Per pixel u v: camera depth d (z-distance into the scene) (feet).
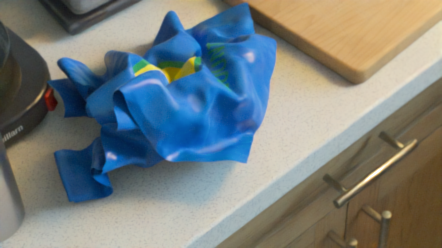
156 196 3.007
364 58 3.229
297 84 3.279
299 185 3.451
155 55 3.224
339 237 3.786
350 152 3.577
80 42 3.535
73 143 3.195
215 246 2.999
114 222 2.954
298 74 3.311
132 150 2.962
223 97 2.959
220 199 2.974
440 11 3.367
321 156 3.131
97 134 3.212
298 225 3.588
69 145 3.191
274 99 3.242
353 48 3.267
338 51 3.264
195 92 2.919
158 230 2.917
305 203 3.565
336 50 3.268
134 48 3.484
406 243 4.561
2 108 3.137
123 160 2.925
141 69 3.101
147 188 3.033
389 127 3.681
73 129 3.239
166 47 3.208
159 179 3.053
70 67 3.203
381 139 3.597
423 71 3.279
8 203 2.854
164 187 3.029
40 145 3.203
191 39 3.250
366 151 3.667
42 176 3.110
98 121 2.993
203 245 2.940
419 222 4.514
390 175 3.902
